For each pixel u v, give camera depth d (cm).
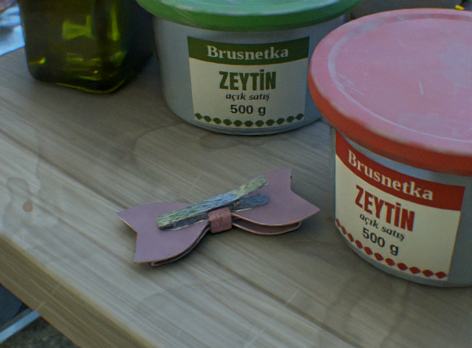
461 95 31.2
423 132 29.1
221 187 39.1
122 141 42.5
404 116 30.0
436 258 31.9
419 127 29.4
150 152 41.6
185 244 34.6
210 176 39.8
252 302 32.8
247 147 41.8
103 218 37.3
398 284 33.5
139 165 40.7
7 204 38.2
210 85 40.9
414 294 33.0
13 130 43.5
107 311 32.5
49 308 36.3
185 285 33.7
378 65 33.2
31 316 87.2
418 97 31.1
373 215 32.4
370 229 33.0
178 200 38.3
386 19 36.6
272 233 36.0
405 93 31.3
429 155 28.3
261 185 35.9
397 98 31.0
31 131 43.4
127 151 41.7
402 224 31.6
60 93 46.7
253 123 41.8
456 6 47.4
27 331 115.9
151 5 39.2
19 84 47.7
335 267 34.4
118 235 36.3
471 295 32.8
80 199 38.5
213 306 32.6
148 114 44.6
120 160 41.0
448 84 31.9
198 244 35.7
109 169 40.4
